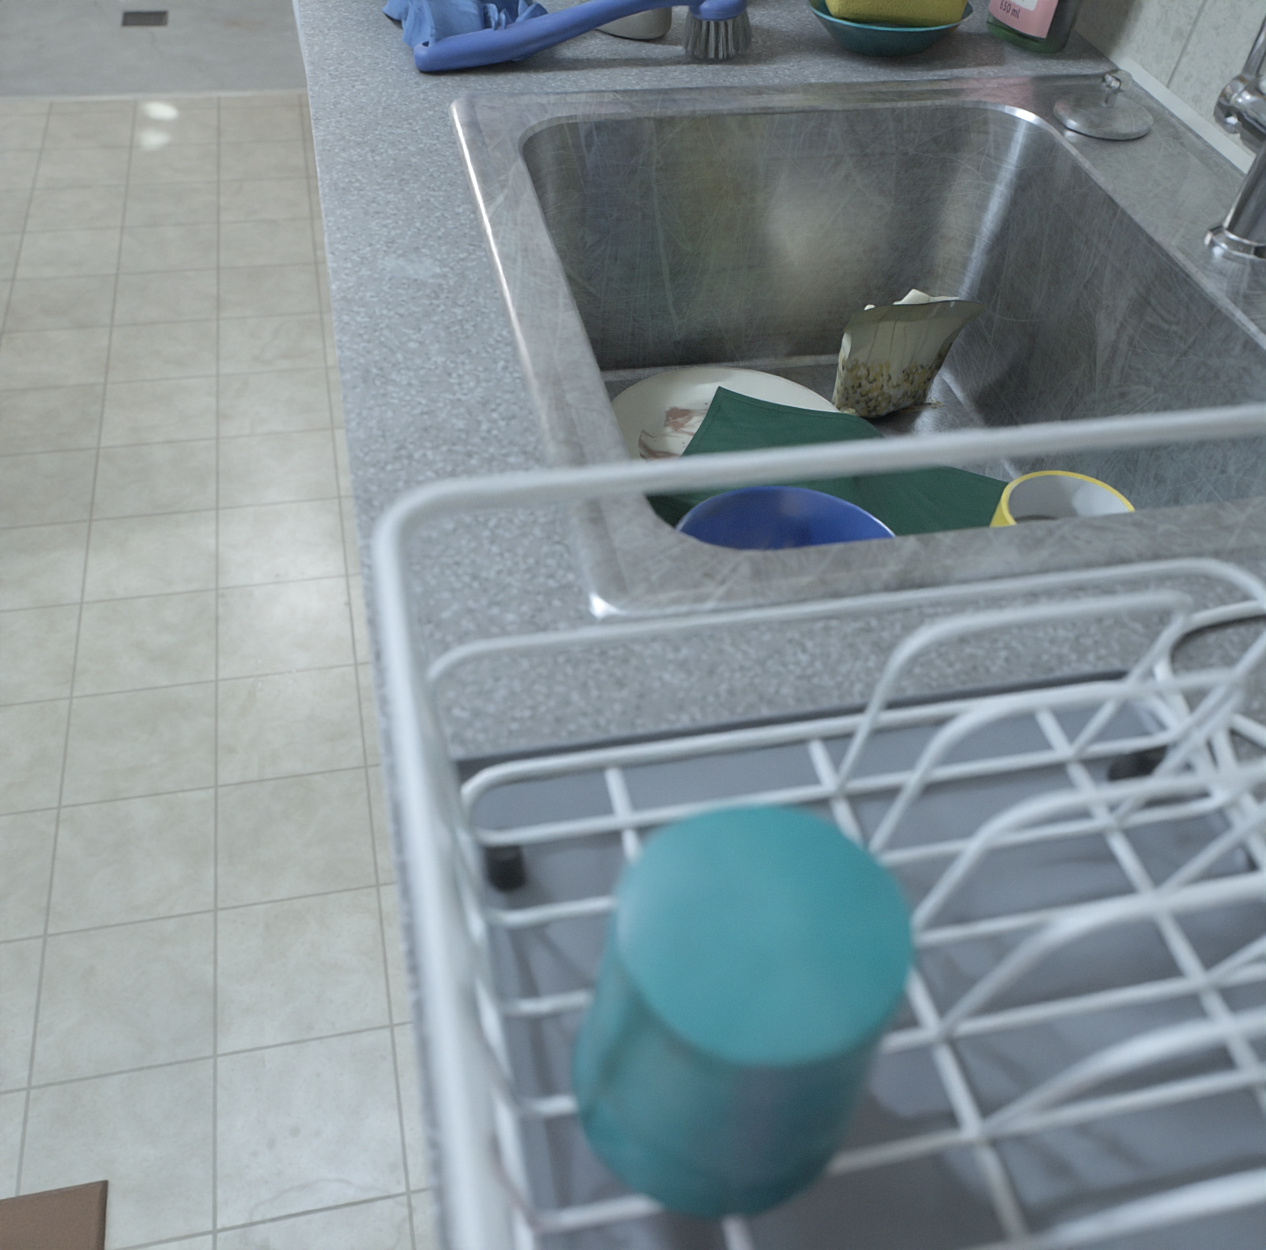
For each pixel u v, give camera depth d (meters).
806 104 0.659
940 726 0.359
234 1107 1.197
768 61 0.703
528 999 0.292
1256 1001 0.303
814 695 0.370
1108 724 0.363
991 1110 0.280
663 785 0.338
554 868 0.318
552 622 0.385
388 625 0.200
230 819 1.427
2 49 2.848
